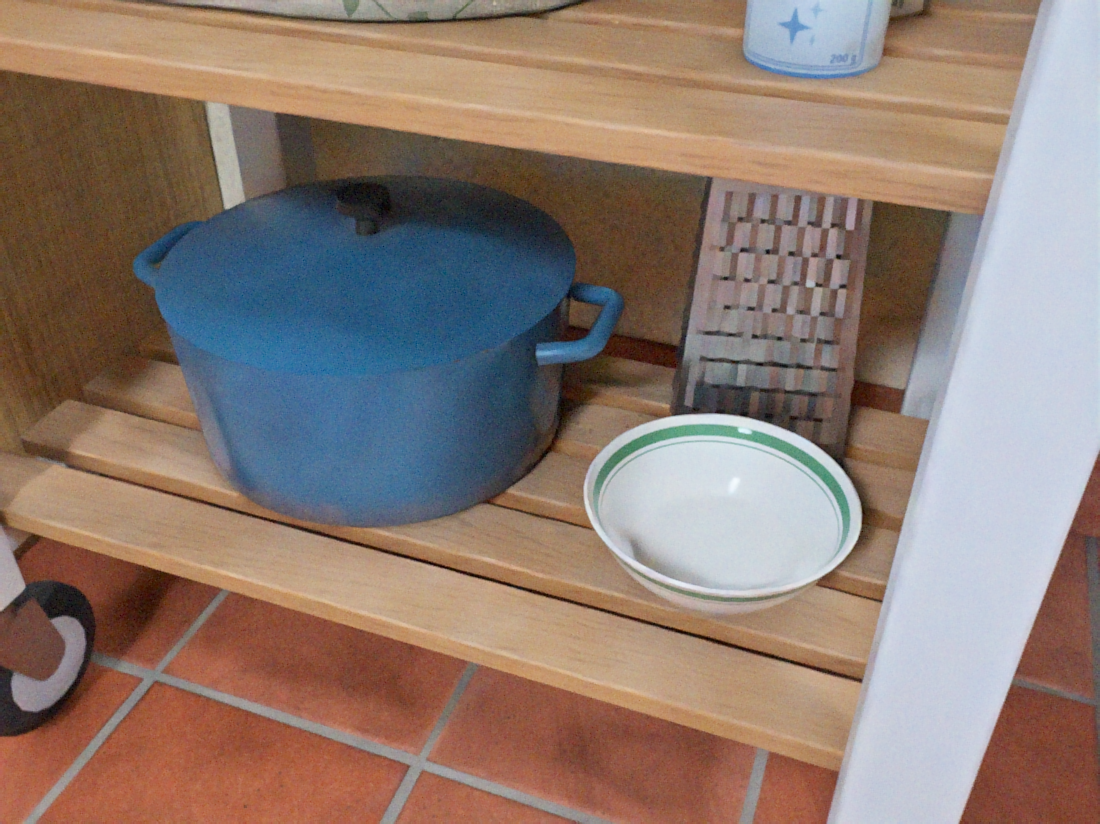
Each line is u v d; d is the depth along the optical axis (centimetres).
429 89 38.5
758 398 63.0
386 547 61.2
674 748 70.5
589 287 63.2
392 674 75.5
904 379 85.7
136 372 73.7
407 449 57.3
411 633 55.2
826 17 38.0
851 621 55.3
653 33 43.7
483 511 62.1
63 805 67.4
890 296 82.2
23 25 44.2
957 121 35.9
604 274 90.1
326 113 39.5
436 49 43.0
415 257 59.9
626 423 68.9
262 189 84.1
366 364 54.0
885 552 59.4
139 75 41.6
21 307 79.9
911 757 40.6
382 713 72.8
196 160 95.3
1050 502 32.5
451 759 69.8
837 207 56.2
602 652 53.6
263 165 82.8
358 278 58.1
